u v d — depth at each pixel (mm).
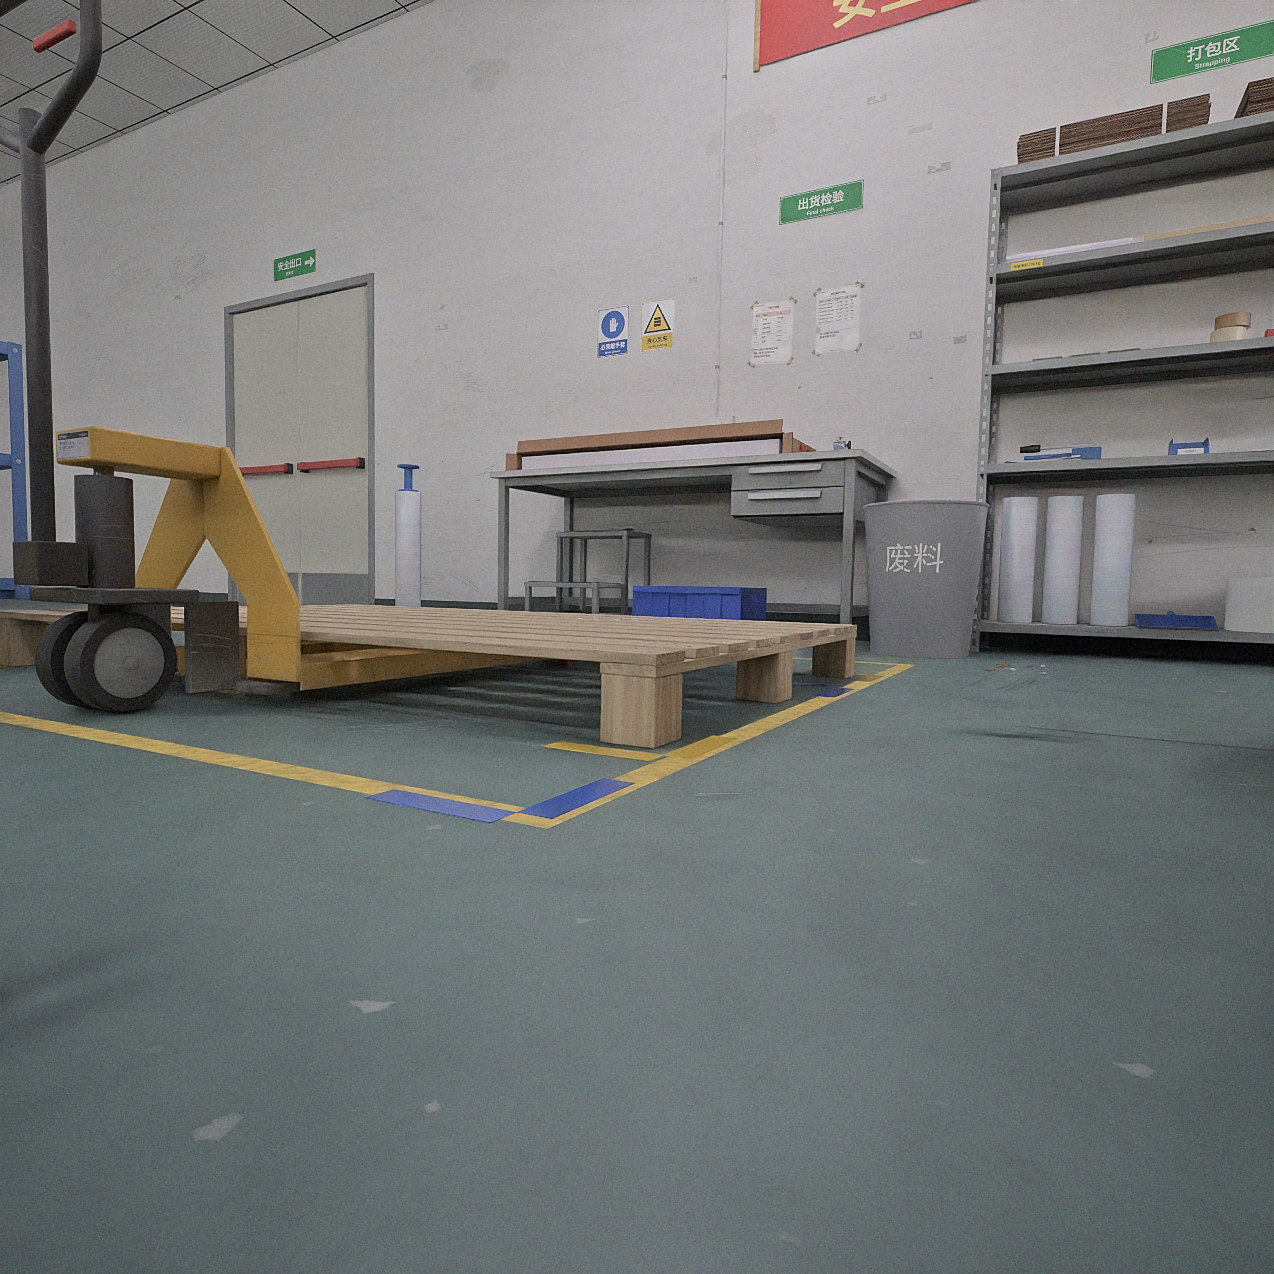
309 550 5649
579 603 4329
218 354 5979
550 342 4580
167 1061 415
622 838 792
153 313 6332
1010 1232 315
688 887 667
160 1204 321
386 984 498
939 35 3537
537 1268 294
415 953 540
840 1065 422
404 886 657
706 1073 413
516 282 4672
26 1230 307
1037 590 3458
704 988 500
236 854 725
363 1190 330
